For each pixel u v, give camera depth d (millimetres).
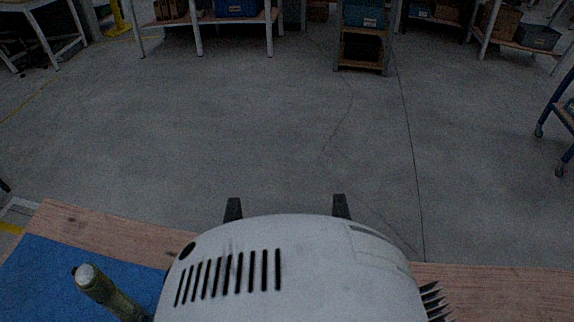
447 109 2007
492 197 1468
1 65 3164
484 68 2495
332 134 1830
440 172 1604
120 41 3143
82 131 1965
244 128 1888
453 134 1822
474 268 346
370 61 2303
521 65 2624
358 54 2276
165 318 63
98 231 398
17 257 355
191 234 398
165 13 2555
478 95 2153
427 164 1647
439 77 2317
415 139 1790
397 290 66
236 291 61
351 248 72
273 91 2162
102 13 3396
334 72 2334
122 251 378
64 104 2267
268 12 2226
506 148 1731
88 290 200
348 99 2077
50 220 409
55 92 2452
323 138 1807
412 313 62
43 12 3030
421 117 1939
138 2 4459
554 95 1583
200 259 74
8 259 353
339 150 1736
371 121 1910
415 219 1405
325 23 3088
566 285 313
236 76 2329
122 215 1457
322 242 72
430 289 318
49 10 3000
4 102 2431
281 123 1911
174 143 1818
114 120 2024
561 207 1386
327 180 1588
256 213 1460
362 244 74
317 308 56
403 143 1767
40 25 3173
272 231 76
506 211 1399
